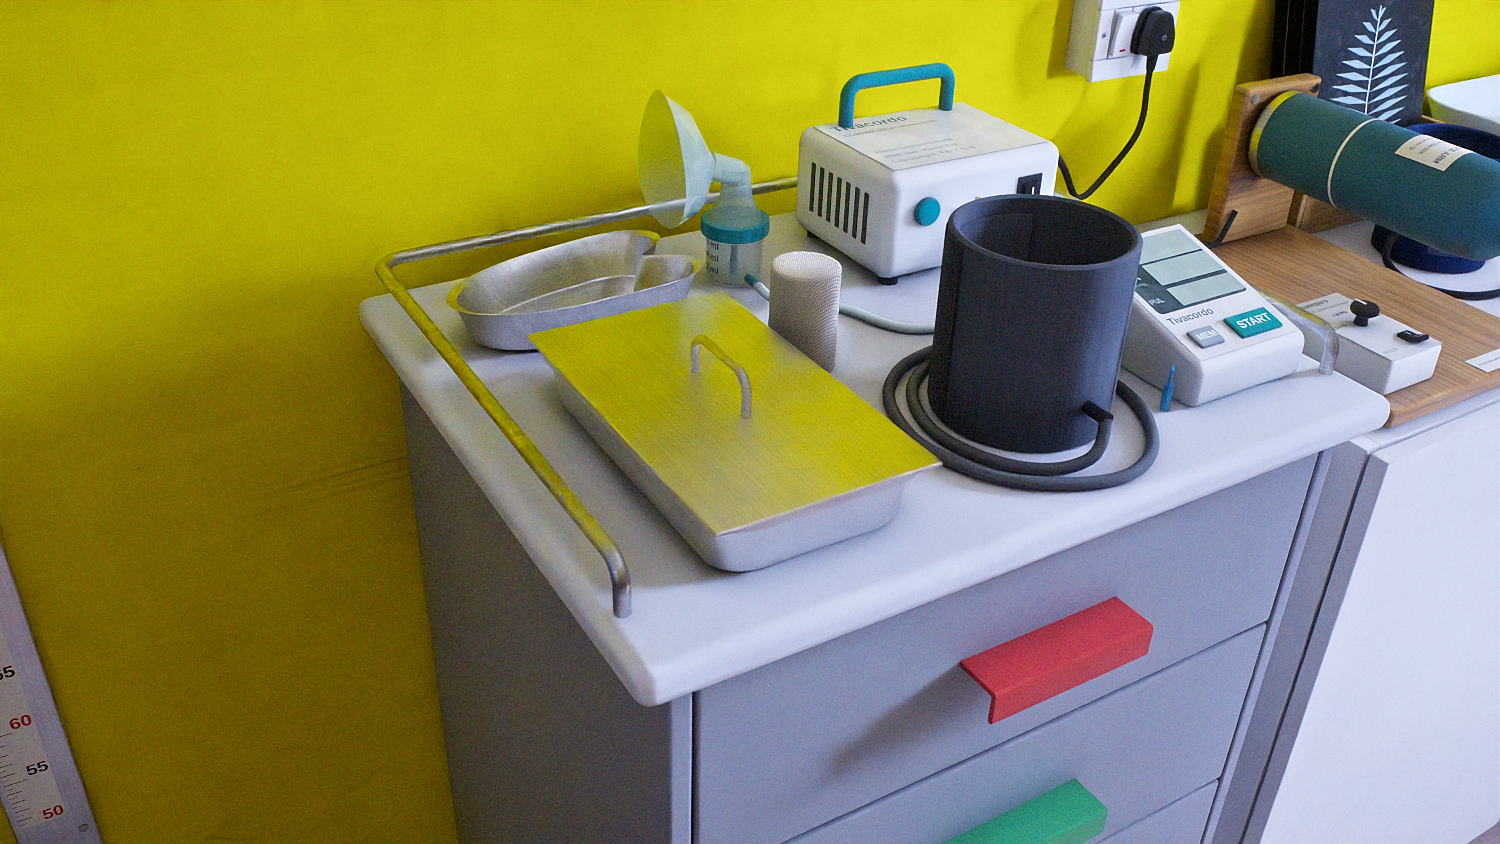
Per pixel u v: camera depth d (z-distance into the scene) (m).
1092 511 0.754
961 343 0.791
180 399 0.965
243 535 1.044
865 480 0.694
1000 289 0.755
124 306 0.913
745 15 1.062
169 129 0.874
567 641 0.791
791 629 0.661
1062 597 0.808
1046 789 0.911
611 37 1.010
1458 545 1.169
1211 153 1.442
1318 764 1.234
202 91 0.874
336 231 0.968
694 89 1.069
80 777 1.054
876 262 0.988
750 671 0.688
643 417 0.742
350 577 1.116
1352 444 1.048
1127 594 0.847
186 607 1.047
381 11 0.911
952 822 0.866
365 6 0.903
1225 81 1.399
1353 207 1.197
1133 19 1.216
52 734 1.021
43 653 1.001
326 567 1.099
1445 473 1.086
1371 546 1.076
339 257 0.979
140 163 0.874
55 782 1.041
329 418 1.036
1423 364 1.077
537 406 0.833
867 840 0.822
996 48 1.214
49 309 0.887
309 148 0.929
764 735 0.719
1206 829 1.088
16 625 0.964
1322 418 0.850
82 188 0.862
